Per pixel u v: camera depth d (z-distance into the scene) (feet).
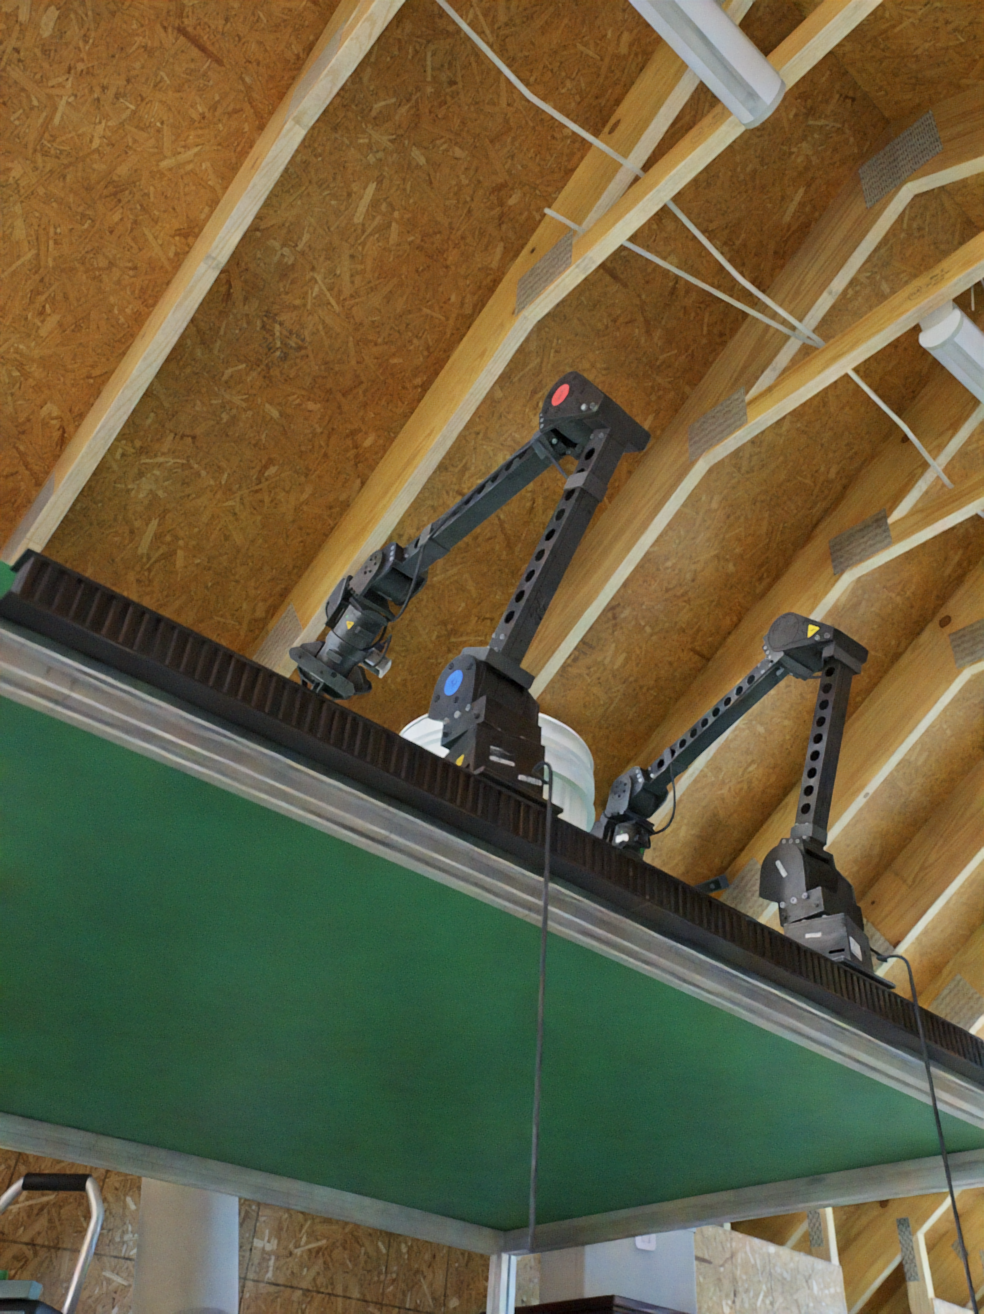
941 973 14.450
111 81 7.494
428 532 5.024
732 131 7.138
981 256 7.793
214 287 8.195
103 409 7.755
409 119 8.169
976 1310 3.764
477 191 8.529
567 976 4.290
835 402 10.376
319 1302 9.315
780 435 10.326
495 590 10.002
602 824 6.275
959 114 8.739
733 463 10.282
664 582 10.579
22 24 7.238
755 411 8.968
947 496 9.768
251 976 4.432
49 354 8.026
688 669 11.112
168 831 3.521
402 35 7.939
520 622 4.122
